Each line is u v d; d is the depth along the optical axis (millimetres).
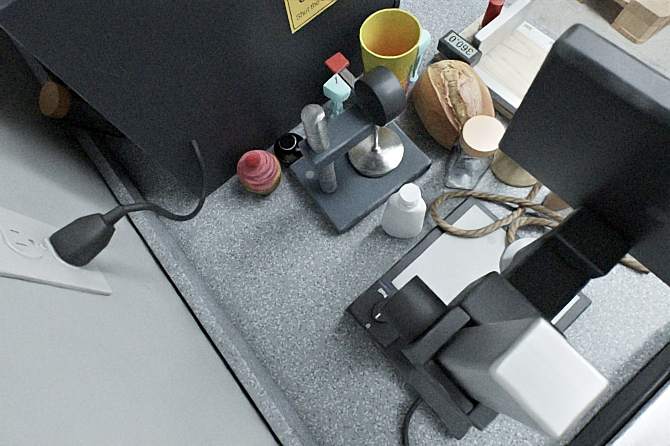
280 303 507
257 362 471
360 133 418
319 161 411
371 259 513
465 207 503
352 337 483
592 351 449
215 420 328
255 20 392
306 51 480
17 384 184
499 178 527
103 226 295
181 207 569
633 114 161
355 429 449
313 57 497
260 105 496
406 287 252
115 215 300
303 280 513
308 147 416
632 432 376
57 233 290
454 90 493
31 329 218
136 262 432
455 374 206
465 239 488
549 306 243
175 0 321
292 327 495
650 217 203
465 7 631
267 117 525
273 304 507
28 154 387
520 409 132
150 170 595
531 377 129
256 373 435
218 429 322
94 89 331
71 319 256
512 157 274
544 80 189
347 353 477
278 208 551
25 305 228
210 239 547
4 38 635
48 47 283
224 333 443
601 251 236
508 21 544
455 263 480
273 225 544
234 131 500
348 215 509
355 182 523
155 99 380
